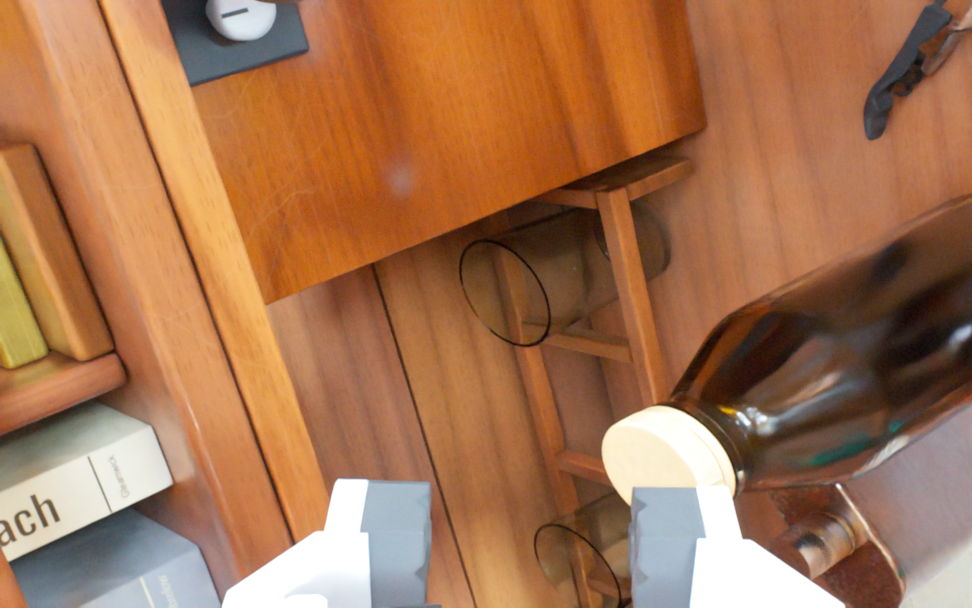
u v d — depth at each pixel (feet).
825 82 2.200
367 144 1.998
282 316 2.489
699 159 2.484
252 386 1.538
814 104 2.236
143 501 1.980
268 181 1.909
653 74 2.322
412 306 2.664
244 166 1.882
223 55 1.803
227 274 1.493
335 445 2.614
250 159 1.886
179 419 1.506
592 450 3.044
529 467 2.934
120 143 1.391
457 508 2.831
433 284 2.685
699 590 0.685
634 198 2.422
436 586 2.835
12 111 1.666
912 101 2.096
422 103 2.044
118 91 1.380
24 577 1.892
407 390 2.695
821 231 2.347
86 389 1.747
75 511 1.762
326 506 1.631
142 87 1.395
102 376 1.757
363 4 1.950
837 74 2.176
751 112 2.343
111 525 1.992
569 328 2.689
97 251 1.669
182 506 1.863
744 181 2.427
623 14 2.255
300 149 1.931
